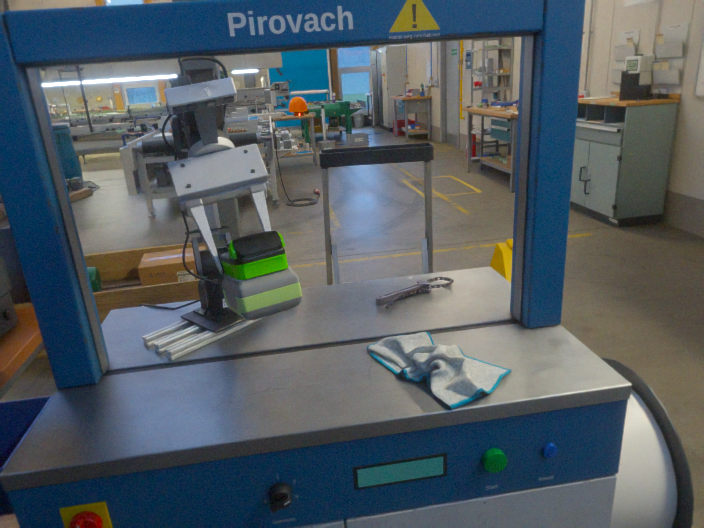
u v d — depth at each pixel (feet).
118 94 44.325
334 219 17.758
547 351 3.311
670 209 14.669
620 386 2.917
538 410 2.889
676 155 14.230
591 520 3.236
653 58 14.569
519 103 3.353
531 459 3.012
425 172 5.727
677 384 7.694
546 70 3.046
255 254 2.126
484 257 13.296
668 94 13.986
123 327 4.058
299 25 2.784
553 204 3.324
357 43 2.907
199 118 2.395
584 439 3.019
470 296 4.176
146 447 2.684
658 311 9.901
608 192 14.848
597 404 2.951
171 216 19.722
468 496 3.034
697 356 8.361
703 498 5.710
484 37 3.030
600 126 14.755
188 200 2.488
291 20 2.771
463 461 2.946
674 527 3.852
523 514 3.140
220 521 2.844
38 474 2.582
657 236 13.940
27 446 2.756
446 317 3.854
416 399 2.921
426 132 35.760
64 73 37.783
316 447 2.777
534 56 3.103
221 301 3.850
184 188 2.464
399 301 4.176
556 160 3.232
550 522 3.193
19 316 4.226
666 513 3.781
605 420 2.996
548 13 2.945
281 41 2.799
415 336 3.429
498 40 23.887
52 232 2.949
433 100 34.683
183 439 2.725
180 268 10.939
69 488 2.647
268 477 2.796
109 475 2.641
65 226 3.041
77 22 2.639
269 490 2.805
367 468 2.862
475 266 12.743
